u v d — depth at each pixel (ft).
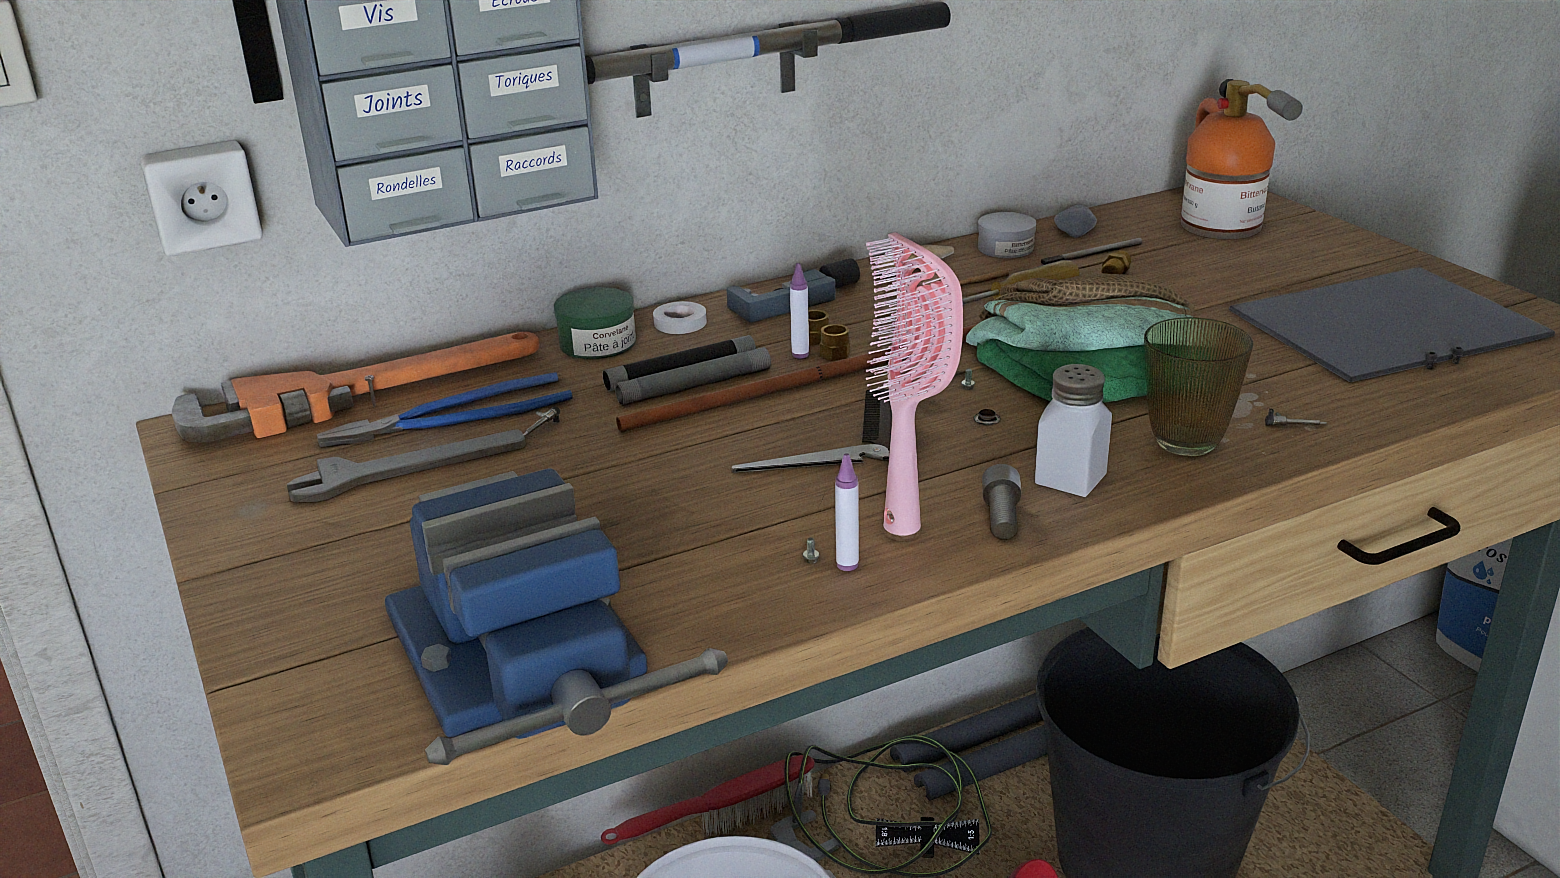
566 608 2.933
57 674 4.537
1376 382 4.299
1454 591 7.623
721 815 5.883
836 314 4.863
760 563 3.562
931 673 6.434
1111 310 4.352
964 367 4.479
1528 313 4.689
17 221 3.971
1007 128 5.357
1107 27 5.369
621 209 4.784
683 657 3.240
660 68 4.445
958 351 3.339
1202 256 5.205
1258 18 5.683
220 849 5.132
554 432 4.194
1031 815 5.943
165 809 4.963
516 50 3.981
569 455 4.071
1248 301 4.845
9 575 4.336
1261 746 5.466
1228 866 5.300
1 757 7.424
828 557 3.575
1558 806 6.273
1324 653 7.787
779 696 3.306
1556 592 4.897
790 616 3.364
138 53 3.931
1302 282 4.986
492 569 2.865
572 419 4.262
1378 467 3.975
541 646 2.829
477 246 4.610
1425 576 7.916
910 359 3.418
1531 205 6.960
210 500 3.918
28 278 4.046
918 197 5.307
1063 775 5.278
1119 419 4.152
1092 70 5.422
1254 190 5.265
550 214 4.677
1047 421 3.740
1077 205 5.490
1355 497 4.104
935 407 4.252
